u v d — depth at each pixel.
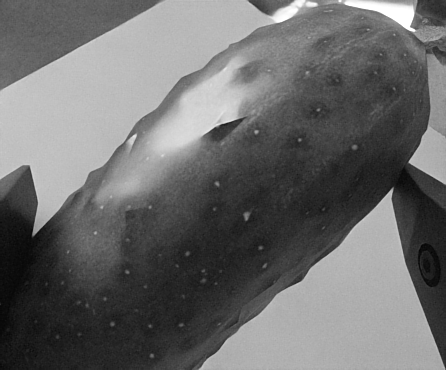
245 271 0.108
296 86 0.104
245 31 0.440
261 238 0.105
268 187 0.103
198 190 0.104
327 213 0.108
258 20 0.447
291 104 0.104
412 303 0.315
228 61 0.114
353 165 0.105
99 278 0.108
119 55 0.424
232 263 0.107
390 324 0.308
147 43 0.432
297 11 1.597
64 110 0.393
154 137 0.114
